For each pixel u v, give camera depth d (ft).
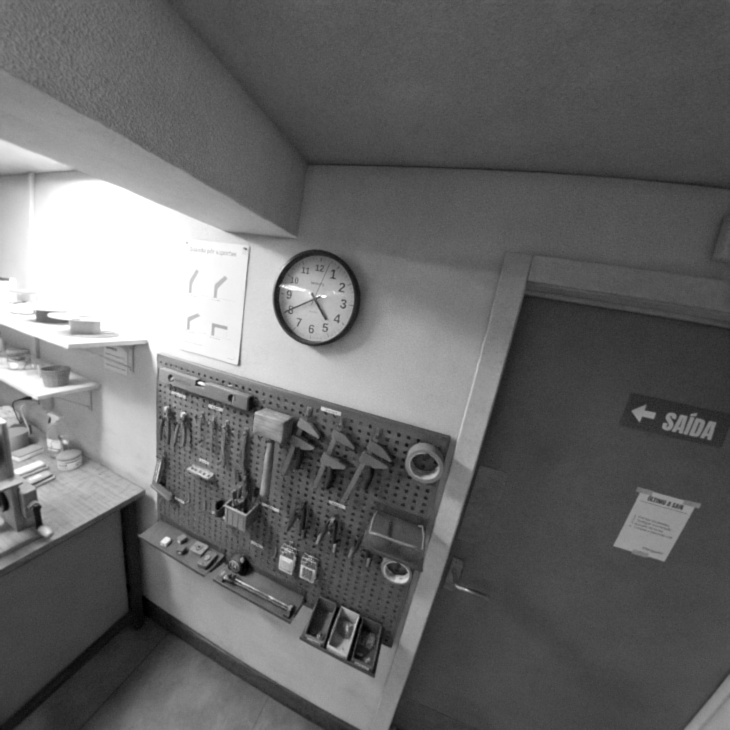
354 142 1.974
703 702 2.247
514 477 2.561
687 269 1.703
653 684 2.382
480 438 2.227
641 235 1.760
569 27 0.945
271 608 2.832
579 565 2.476
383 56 1.235
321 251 2.351
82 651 3.285
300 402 2.682
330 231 2.430
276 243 2.611
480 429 2.218
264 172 1.932
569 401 2.336
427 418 2.388
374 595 2.732
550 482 2.467
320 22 1.113
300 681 3.388
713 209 1.614
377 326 2.415
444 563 2.475
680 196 1.661
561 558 2.520
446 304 2.214
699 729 2.195
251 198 1.874
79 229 3.509
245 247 2.715
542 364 2.365
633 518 2.285
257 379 2.894
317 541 2.713
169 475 3.463
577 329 2.247
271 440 2.582
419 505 2.443
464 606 2.897
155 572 4.038
